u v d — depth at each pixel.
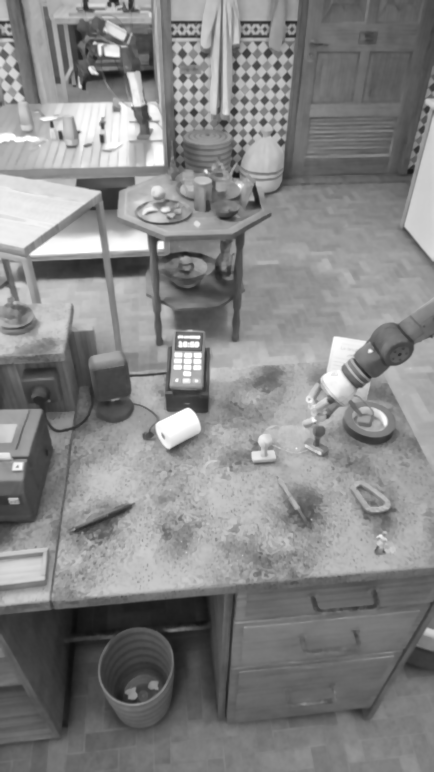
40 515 1.057
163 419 1.259
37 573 0.958
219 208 2.567
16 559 0.977
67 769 1.512
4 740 1.478
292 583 0.973
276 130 4.582
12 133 3.372
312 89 4.397
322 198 4.515
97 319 3.155
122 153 3.127
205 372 1.253
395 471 1.152
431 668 1.686
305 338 3.045
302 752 1.551
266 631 1.130
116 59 7.310
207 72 4.238
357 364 1.037
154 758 1.536
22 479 0.974
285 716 1.520
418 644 1.618
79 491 1.101
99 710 1.625
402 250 3.846
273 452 1.163
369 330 3.110
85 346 1.261
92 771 1.511
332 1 4.017
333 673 1.330
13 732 1.493
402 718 1.620
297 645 1.194
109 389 1.189
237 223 2.498
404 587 1.061
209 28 3.925
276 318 3.187
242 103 4.414
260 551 1.004
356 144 4.739
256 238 3.953
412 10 4.113
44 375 1.166
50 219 1.899
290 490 1.110
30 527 1.036
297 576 0.968
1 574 0.955
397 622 1.168
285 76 4.314
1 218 1.900
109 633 1.627
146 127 3.296
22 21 3.989
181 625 1.648
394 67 4.356
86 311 3.215
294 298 3.355
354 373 1.037
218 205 2.565
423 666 1.688
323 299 3.350
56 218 1.905
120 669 1.643
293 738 1.577
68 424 1.242
